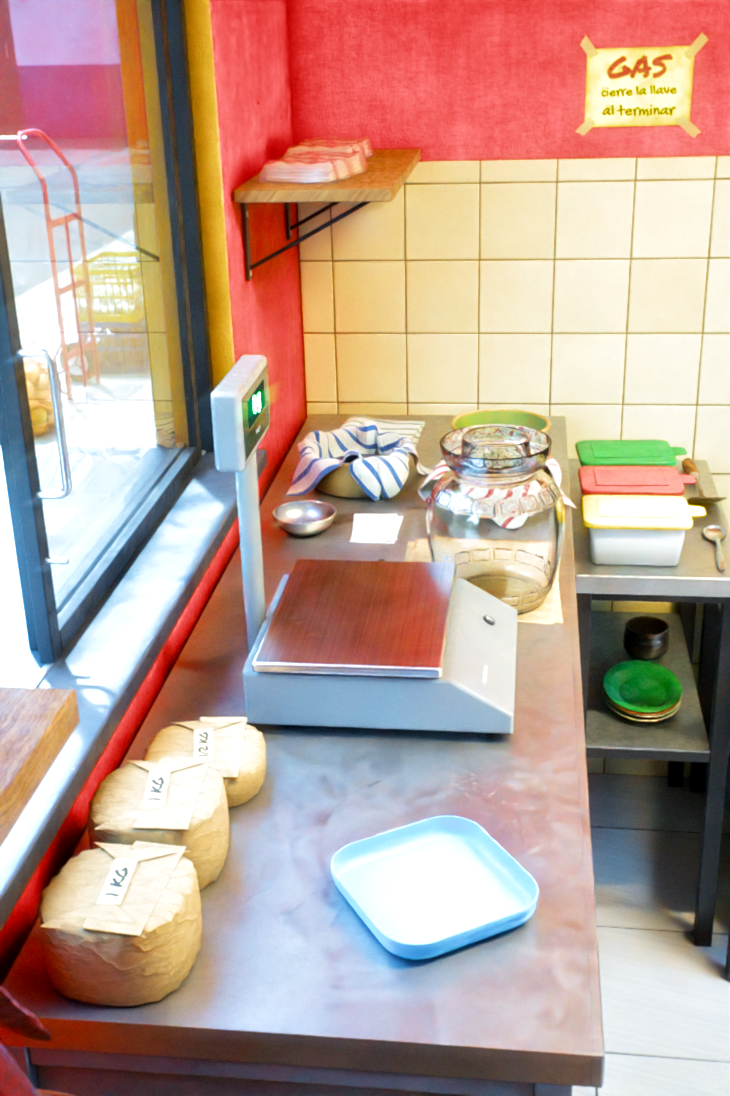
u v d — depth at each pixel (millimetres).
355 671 1579
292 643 1636
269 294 2481
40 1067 1244
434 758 1579
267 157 2435
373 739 1623
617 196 2651
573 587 2014
